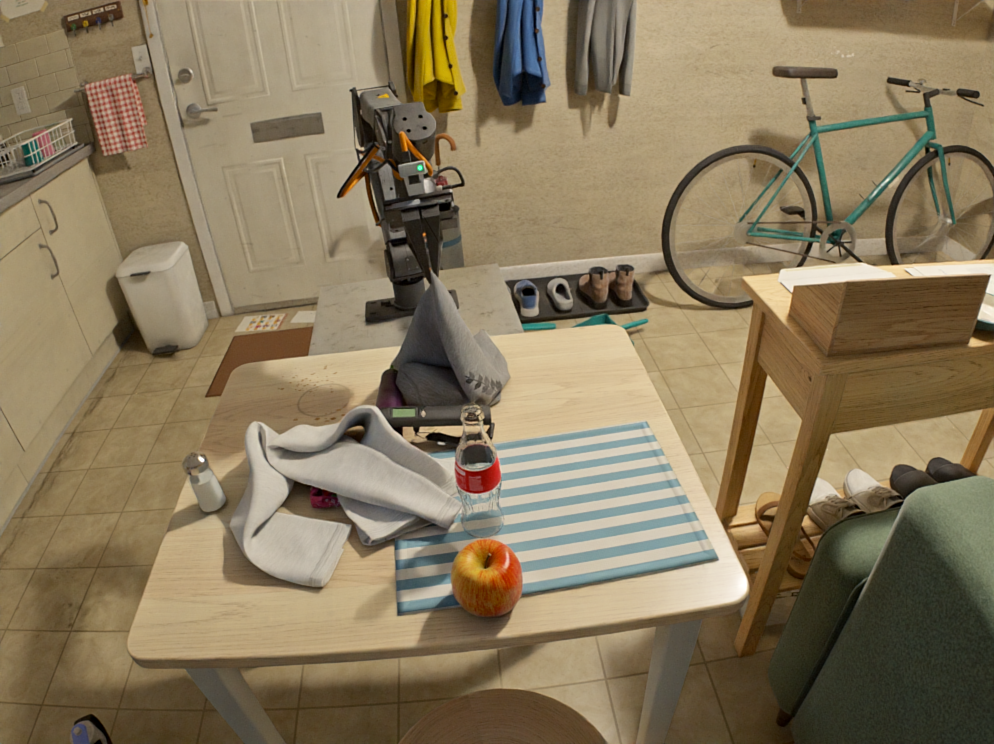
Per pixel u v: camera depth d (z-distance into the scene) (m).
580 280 2.836
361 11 2.244
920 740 0.653
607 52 2.255
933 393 0.952
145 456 2.075
